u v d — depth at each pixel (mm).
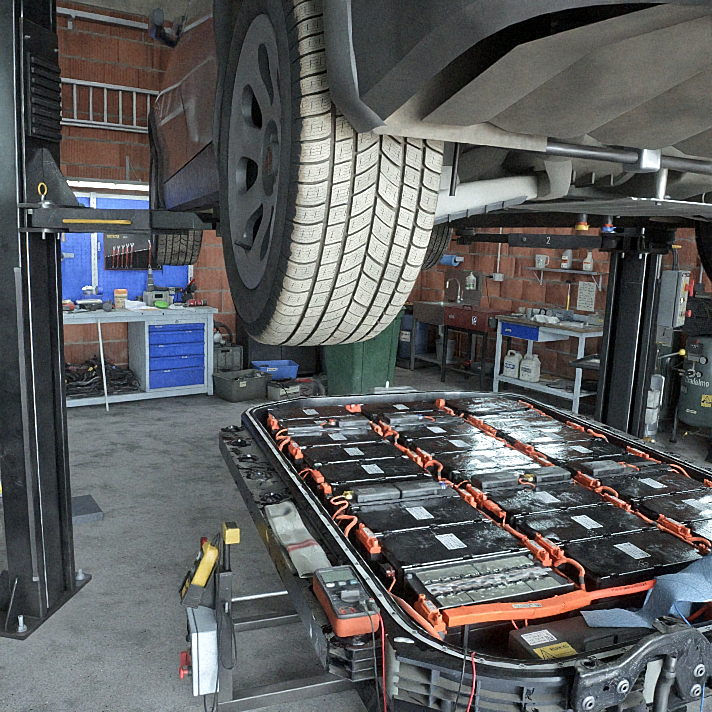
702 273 5723
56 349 2690
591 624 1322
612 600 1501
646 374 3589
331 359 6276
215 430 5474
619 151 1165
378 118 912
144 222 2085
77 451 4804
